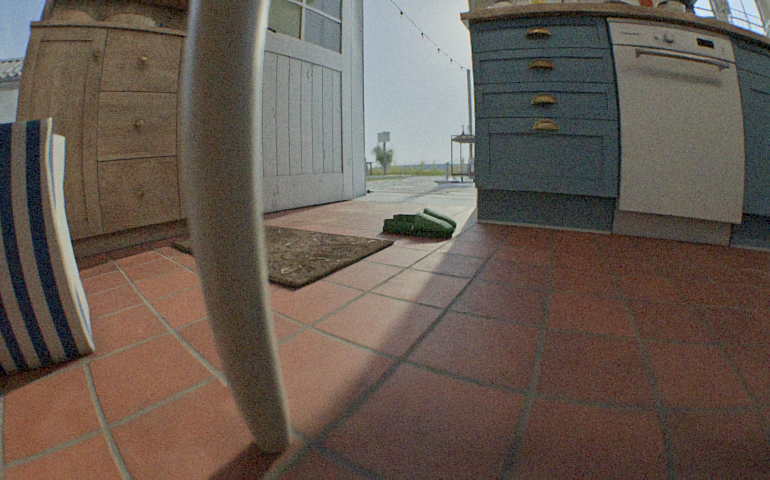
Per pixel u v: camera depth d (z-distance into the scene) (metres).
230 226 0.160
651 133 0.757
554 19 0.864
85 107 0.652
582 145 0.933
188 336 0.376
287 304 0.509
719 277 0.434
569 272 0.613
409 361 0.348
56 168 0.303
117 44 0.690
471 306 0.490
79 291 0.316
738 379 0.151
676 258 0.618
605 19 0.770
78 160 0.672
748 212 0.543
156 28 0.799
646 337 0.313
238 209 0.161
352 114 2.193
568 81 0.903
